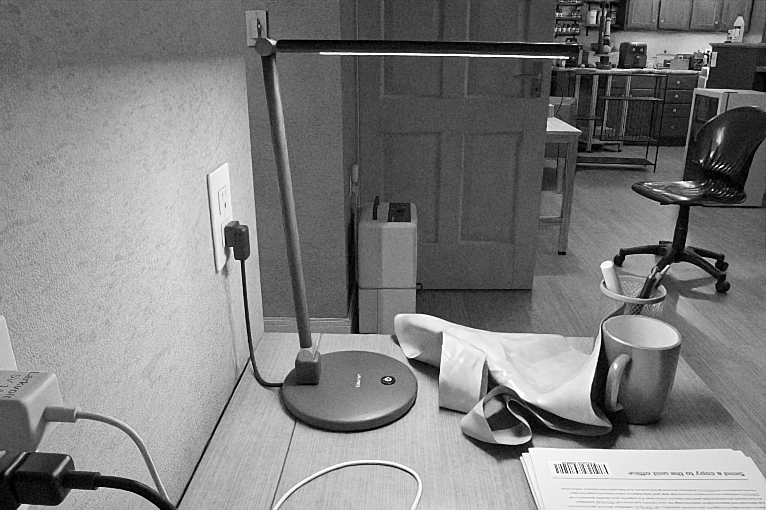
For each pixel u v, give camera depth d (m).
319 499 0.537
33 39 0.336
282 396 0.697
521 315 2.653
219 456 0.593
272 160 2.106
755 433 1.818
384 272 2.321
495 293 2.889
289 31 1.957
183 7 0.570
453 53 0.551
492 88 2.602
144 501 0.495
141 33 0.479
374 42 0.549
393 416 0.645
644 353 0.608
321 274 2.247
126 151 0.459
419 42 0.548
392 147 2.689
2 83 0.310
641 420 0.637
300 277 0.653
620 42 7.395
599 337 0.652
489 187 2.750
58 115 0.365
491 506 0.528
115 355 0.445
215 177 0.665
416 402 0.686
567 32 7.319
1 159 0.311
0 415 0.270
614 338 0.628
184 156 0.584
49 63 0.353
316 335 0.845
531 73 2.574
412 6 2.486
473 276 2.896
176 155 0.563
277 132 0.598
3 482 0.286
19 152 0.327
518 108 2.625
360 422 0.628
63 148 0.371
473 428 0.607
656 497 0.519
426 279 2.901
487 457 0.593
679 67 6.933
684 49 7.389
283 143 0.604
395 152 2.696
